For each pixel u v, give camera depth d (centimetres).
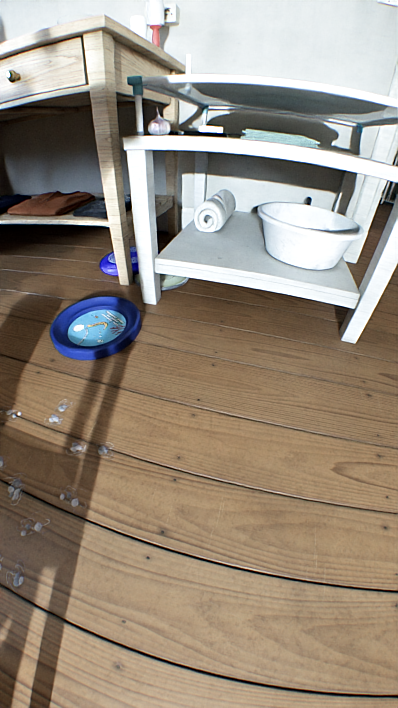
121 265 88.0
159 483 45.1
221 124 95.8
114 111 56.5
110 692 23.0
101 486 44.0
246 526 40.2
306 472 47.1
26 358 65.6
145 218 65.3
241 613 31.0
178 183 118.1
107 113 54.7
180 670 25.6
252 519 41.1
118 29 42.9
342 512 41.5
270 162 102.1
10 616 27.8
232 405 58.0
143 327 76.4
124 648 27.1
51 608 29.6
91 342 69.8
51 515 39.4
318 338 76.0
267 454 49.8
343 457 49.3
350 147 88.9
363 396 60.7
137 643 27.7
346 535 38.6
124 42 49.5
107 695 22.7
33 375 61.6
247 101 69.8
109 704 21.9
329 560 35.9
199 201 115.9
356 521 40.2
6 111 65.5
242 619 30.4
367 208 101.9
